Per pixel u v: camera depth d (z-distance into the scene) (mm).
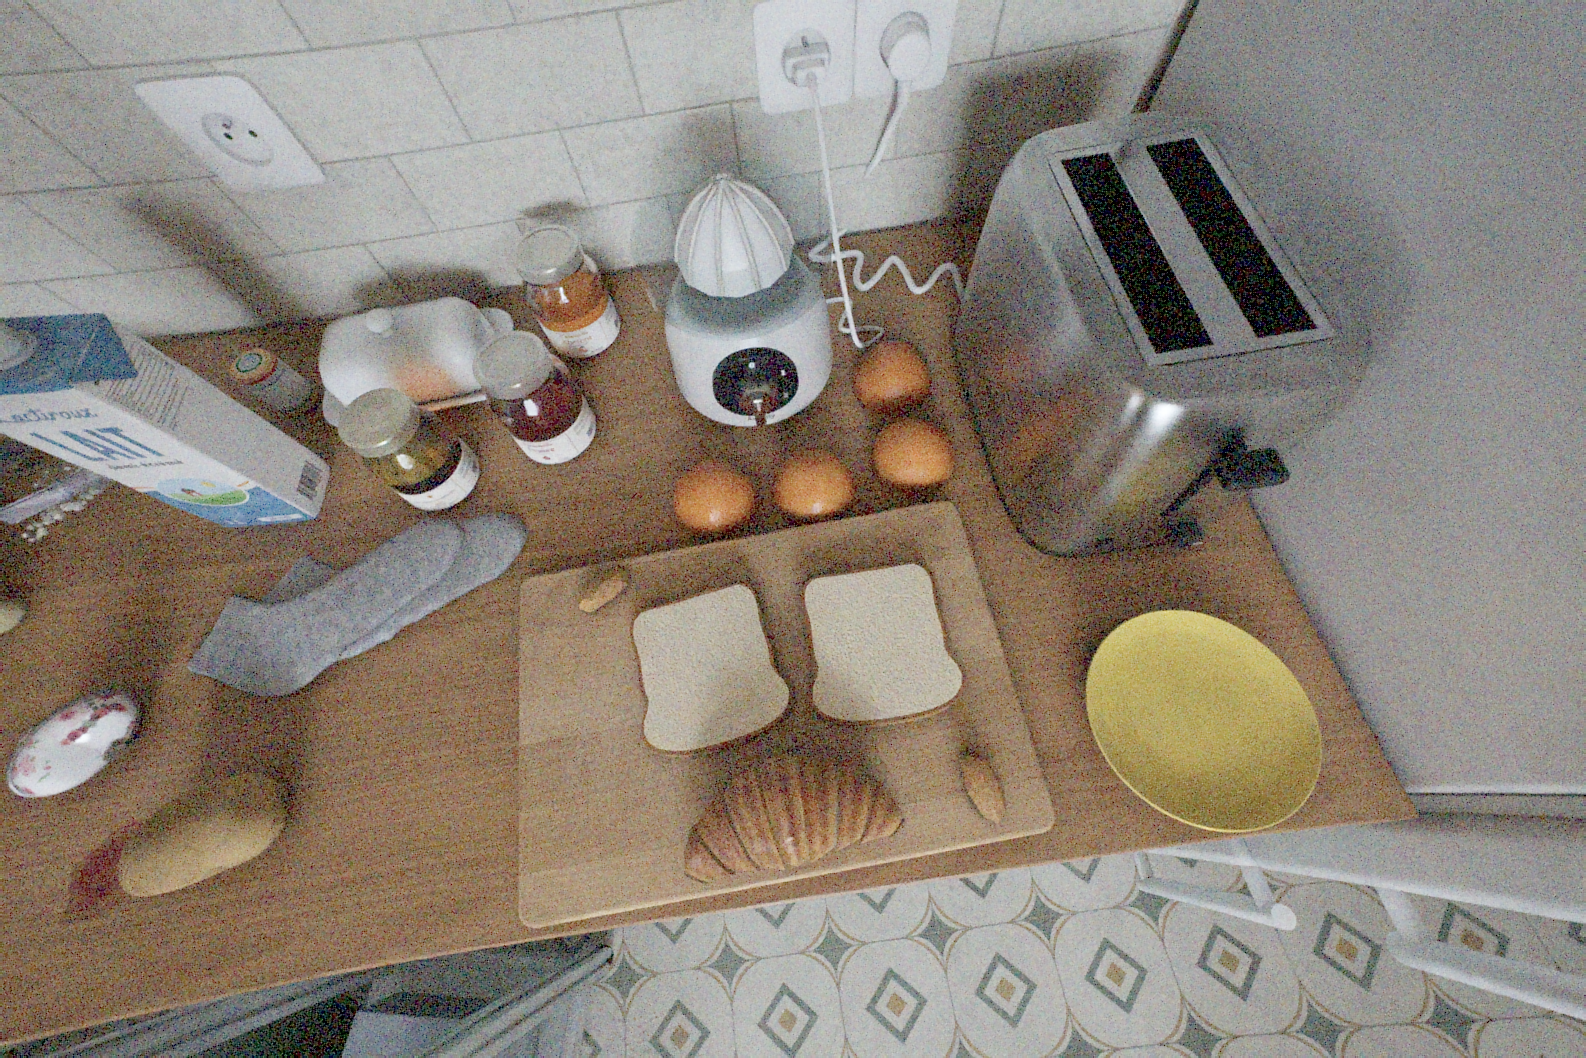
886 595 458
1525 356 324
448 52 467
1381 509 404
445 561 517
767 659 445
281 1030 1025
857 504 529
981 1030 1095
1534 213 314
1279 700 432
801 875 399
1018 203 408
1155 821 417
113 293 615
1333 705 439
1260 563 484
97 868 452
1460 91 337
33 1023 419
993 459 512
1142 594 481
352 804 457
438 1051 673
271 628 502
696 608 464
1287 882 1156
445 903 426
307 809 458
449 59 471
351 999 1177
